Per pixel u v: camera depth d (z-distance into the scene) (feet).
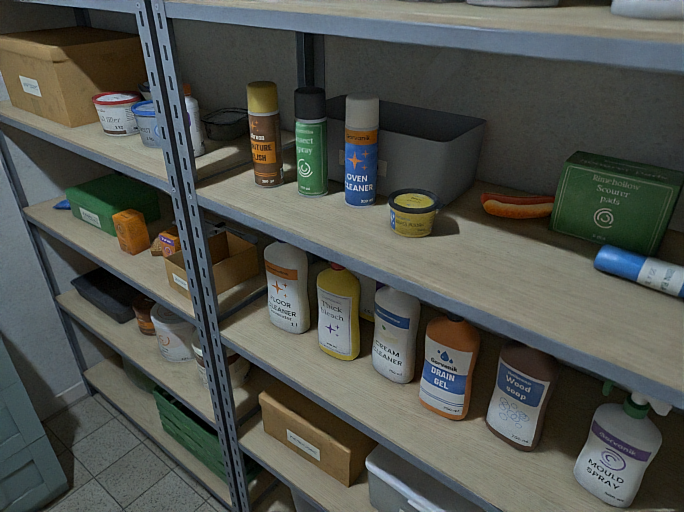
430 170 2.830
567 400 3.247
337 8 2.017
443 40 1.790
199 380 5.129
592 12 1.807
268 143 3.099
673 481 2.748
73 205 5.418
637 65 1.457
